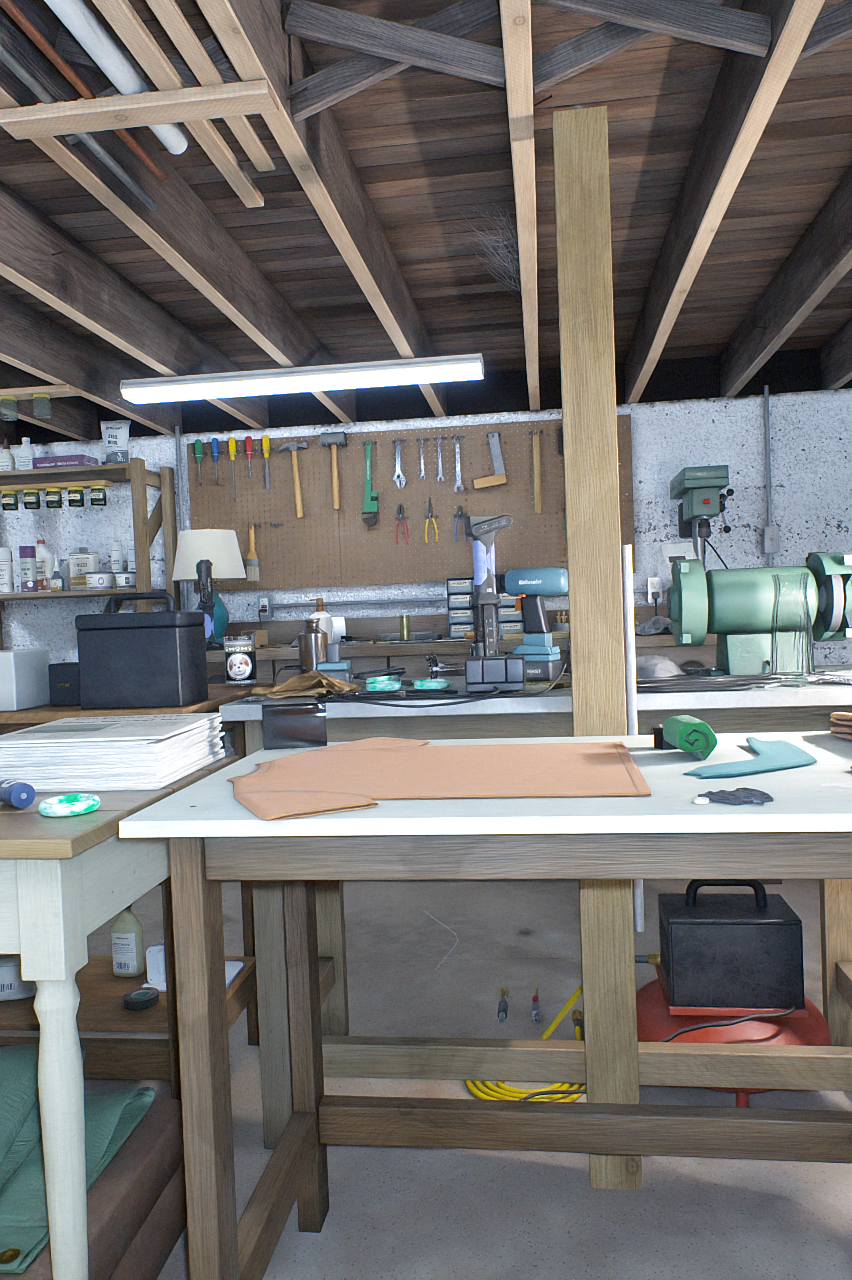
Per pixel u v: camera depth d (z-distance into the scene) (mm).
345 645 3439
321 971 2092
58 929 1079
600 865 1007
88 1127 1427
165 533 4026
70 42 1555
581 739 1495
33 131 1501
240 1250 1187
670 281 2506
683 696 1589
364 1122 1513
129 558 3999
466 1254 1451
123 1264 1313
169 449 4084
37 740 1324
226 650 2143
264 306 2736
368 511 3893
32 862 1080
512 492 3868
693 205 2119
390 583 3950
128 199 1840
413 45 1483
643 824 950
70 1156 1101
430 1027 2236
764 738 1429
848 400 3718
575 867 1011
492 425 3867
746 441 3774
